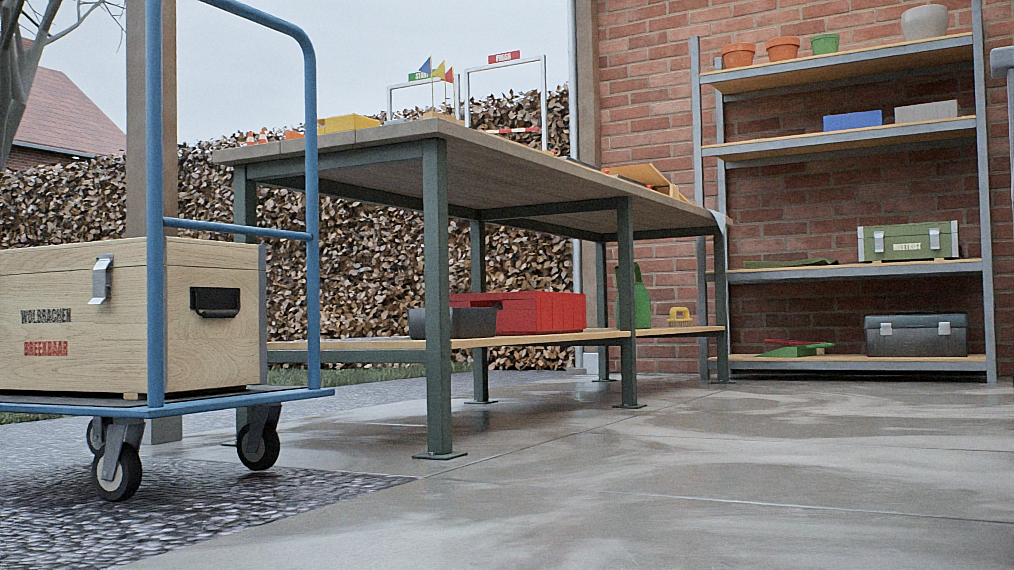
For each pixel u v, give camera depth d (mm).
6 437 2530
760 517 1295
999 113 4001
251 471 1815
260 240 6607
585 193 2872
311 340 1765
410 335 2167
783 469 1694
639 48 4822
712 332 3961
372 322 6008
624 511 1354
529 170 2410
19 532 1308
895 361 3771
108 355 1588
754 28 4532
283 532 1262
